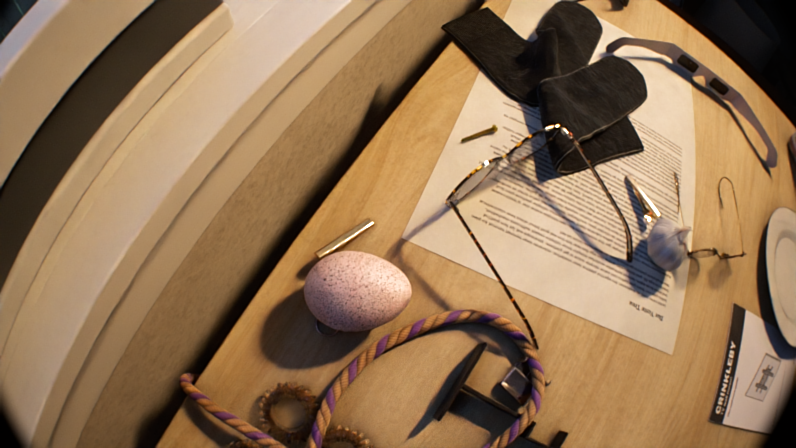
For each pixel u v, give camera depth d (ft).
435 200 1.175
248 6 0.813
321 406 0.894
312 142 1.401
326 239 1.122
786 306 1.022
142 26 0.568
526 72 1.336
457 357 1.009
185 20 0.658
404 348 1.015
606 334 1.031
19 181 0.449
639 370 0.984
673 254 1.002
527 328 0.979
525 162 1.235
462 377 0.934
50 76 0.418
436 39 1.970
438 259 1.111
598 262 1.114
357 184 1.189
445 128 1.274
